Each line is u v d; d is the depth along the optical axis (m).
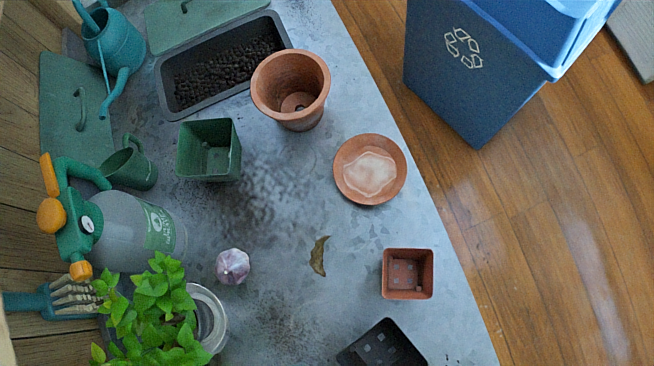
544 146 1.402
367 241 0.568
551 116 1.429
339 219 0.581
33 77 0.540
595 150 1.369
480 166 1.415
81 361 0.431
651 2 1.100
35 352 0.356
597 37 1.495
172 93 0.713
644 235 1.252
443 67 1.164
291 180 0.605
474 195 1.390
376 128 0.611
